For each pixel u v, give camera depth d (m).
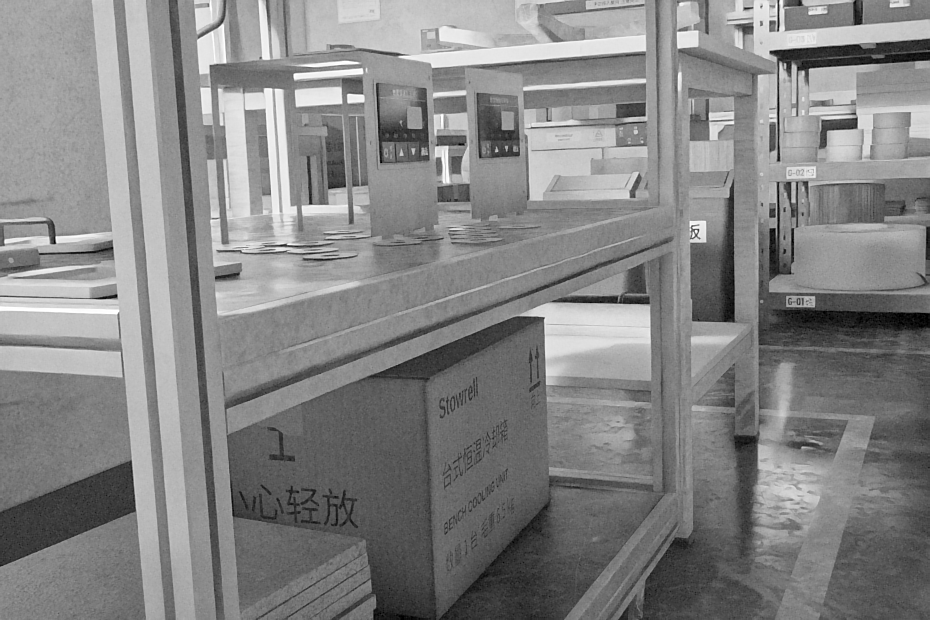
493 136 1.096
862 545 1.557
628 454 2.069
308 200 2.244
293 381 0.532
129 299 0.447
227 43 6.373
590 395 2.581
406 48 7.011
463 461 0.997
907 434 2.128
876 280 3.287
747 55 1.773
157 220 0.435
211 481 0.469
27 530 1.435
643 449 2.100
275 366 0.506
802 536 1.602
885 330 3.286
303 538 0.891
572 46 1.509
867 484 1.830
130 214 0.440
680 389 1.272
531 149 5.939
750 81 2.005
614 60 1.522
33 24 1.431
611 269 1.003
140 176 0.435
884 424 2.209
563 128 5.844
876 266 3.281
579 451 2.104
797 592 1.403
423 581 0.947
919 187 5.850
